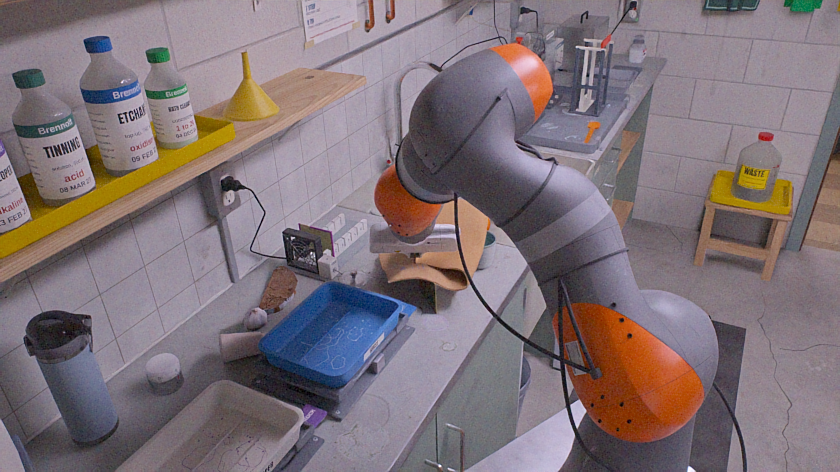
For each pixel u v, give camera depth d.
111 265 1.226
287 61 1.563
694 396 0.804
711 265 3.146
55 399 1.070
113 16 1.124
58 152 0.938
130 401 1.223
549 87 0.869
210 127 1.226
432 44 2.213
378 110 1.986
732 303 2.882
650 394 0.780
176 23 1.246
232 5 1.365
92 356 1.074
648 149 3.342
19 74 0.900
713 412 2.329
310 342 1.290
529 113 0.849
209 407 1.126
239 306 1.472
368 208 1.861
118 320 1.270
